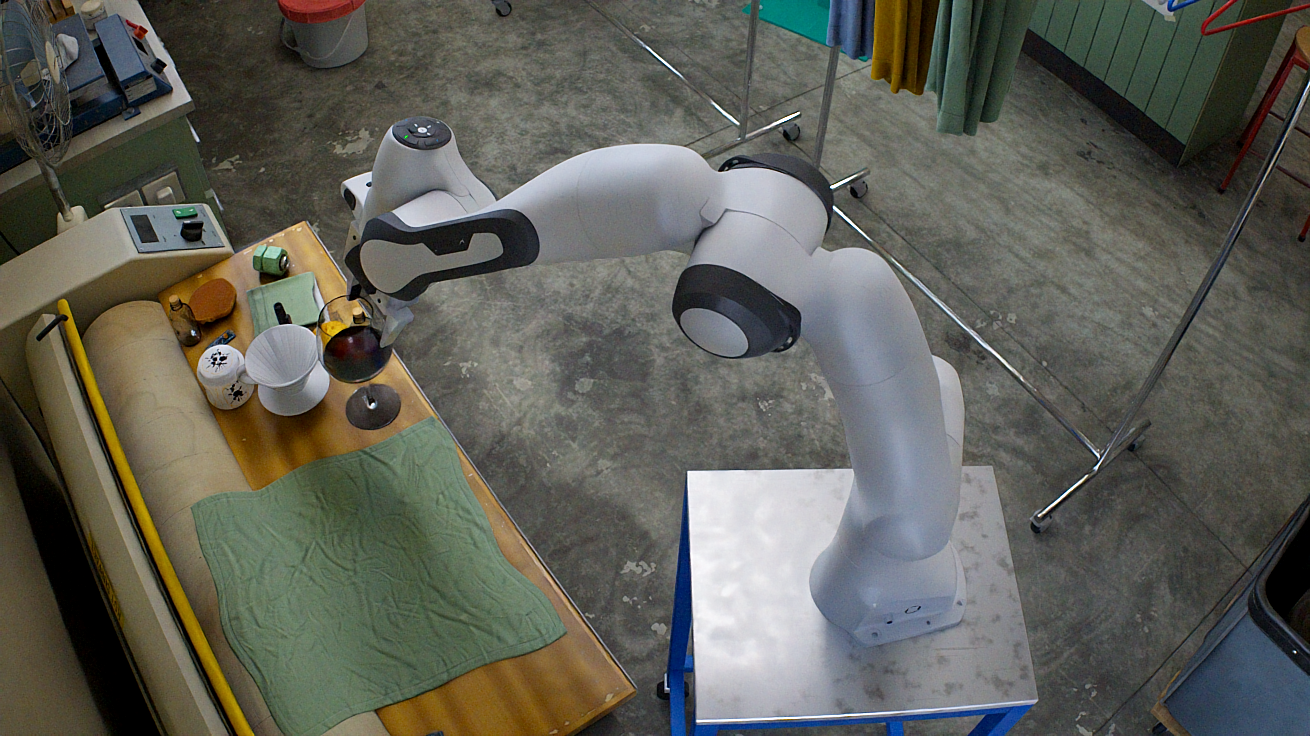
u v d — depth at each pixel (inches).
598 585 94.96
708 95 129.37
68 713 49.16
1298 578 83.51
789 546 57.88
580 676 52.29
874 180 129.35
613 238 39.55
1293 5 168.39
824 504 59.58
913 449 41.89
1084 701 88.00
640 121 134.87
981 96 89.26
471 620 53.94
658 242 39.05
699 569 56.90
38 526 65.49
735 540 58.05
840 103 138.66
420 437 60.90
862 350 38.57
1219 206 130.03
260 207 123.95
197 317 65.14
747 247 37.44
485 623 53.85
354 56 142.03
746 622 55.00
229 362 60.14
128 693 66.30
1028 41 146.97
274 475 58.95
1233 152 137.71
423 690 51.40
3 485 60.74
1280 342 115.31
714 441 104.97
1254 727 71.14
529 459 103.08
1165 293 119.47
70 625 60.34
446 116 134.81
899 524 42.38
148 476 57.26
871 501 43.24
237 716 45.67
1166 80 128.45
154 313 65.40
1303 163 137.71
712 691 52.56
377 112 135.24
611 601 94.01
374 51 143.79
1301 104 62.08
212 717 46.57
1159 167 134.19
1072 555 97.47
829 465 103.53
